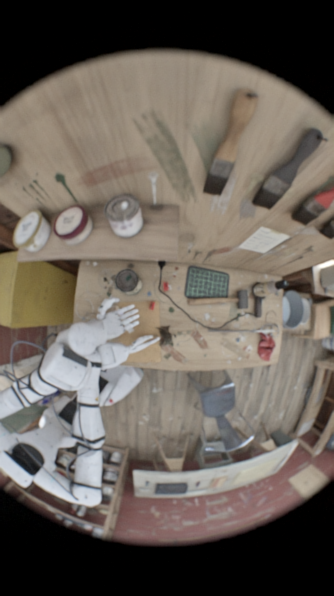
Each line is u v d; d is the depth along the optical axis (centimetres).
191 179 24.8
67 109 6.5
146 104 8.7
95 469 24.9
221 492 68.0
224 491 68.5
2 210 34.0
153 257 33.0
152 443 148.1
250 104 5.1
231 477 73.0
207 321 76.9
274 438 127.6
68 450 116.9
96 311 77.3
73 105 6.1
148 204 34.2
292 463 69.1
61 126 9.4
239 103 5.6
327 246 32.5
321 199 15.0
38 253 33.1
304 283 117.9
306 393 151.4
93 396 42.4
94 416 38.6
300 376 155.8
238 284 78.9
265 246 47.9
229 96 5.5
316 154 7.7
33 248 31.2
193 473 75.8
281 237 38.8
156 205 34.2
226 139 12.5
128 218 26.1
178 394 157.1
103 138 14.4
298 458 71.9
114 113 9.8
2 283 58.8
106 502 49.3
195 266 79.4
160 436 149.7
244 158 16.5
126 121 11.6
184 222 42.1
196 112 9.7
